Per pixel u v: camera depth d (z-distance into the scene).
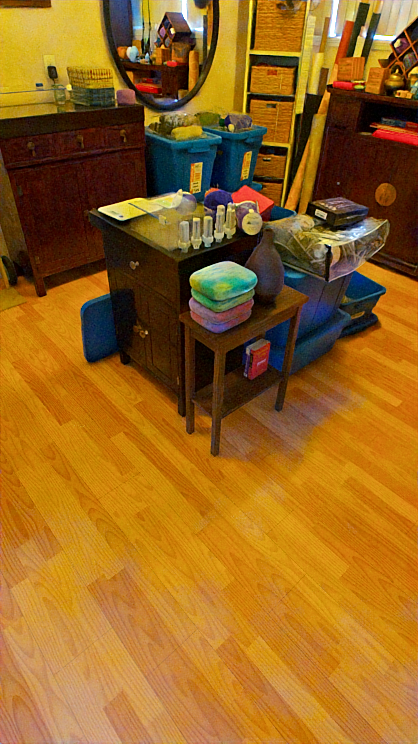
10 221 2.507
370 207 3.014
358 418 1.937
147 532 1.478
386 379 2.158
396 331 2.503
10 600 1.289
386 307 2.716
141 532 1.478
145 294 1.688
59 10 2.337
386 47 2.877
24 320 2.489
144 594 1.316
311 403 2.007
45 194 2.392
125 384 2.076
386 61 2.777
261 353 1.745
